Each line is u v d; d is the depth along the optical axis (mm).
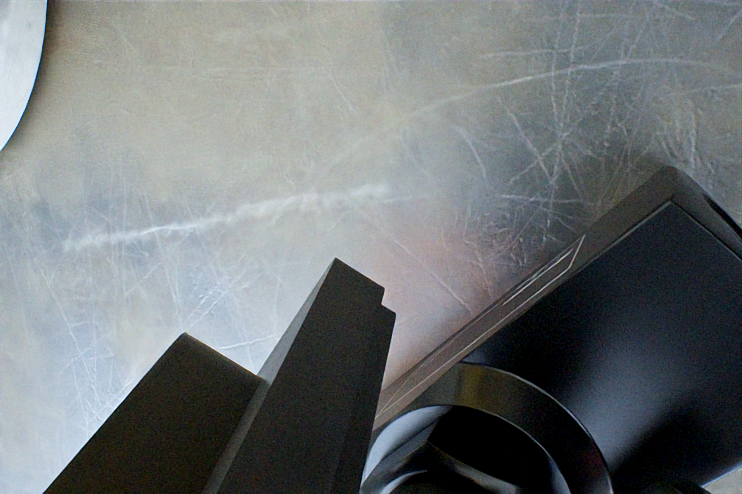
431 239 102
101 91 121
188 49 112
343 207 107
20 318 145
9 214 139
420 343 107
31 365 147
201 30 110
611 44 86
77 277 135
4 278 144
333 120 104
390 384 111
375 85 100
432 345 106
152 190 122
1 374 152
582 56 87
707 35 81
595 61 87
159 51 114
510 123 93
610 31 85
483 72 93
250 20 106
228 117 112
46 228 135
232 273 119
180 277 124
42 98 128
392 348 109
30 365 147
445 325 104
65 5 120
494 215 97
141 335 131
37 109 129
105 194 127
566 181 92
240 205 115
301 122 106
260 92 108
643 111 86
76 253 133
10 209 138
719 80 82
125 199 125
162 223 123
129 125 121
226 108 111
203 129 114
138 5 114
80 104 124
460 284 102
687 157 85
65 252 135
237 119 111
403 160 101
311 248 111
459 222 100
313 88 104
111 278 131
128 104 120
